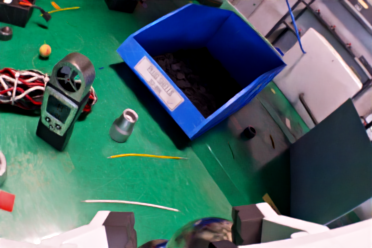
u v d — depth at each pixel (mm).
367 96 2568
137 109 435
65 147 319
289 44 3116
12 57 344
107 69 453
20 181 257
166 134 438
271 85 882
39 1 461
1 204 228
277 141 654
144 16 665
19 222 230
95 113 380
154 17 694
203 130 483
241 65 658
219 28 657
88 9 540
